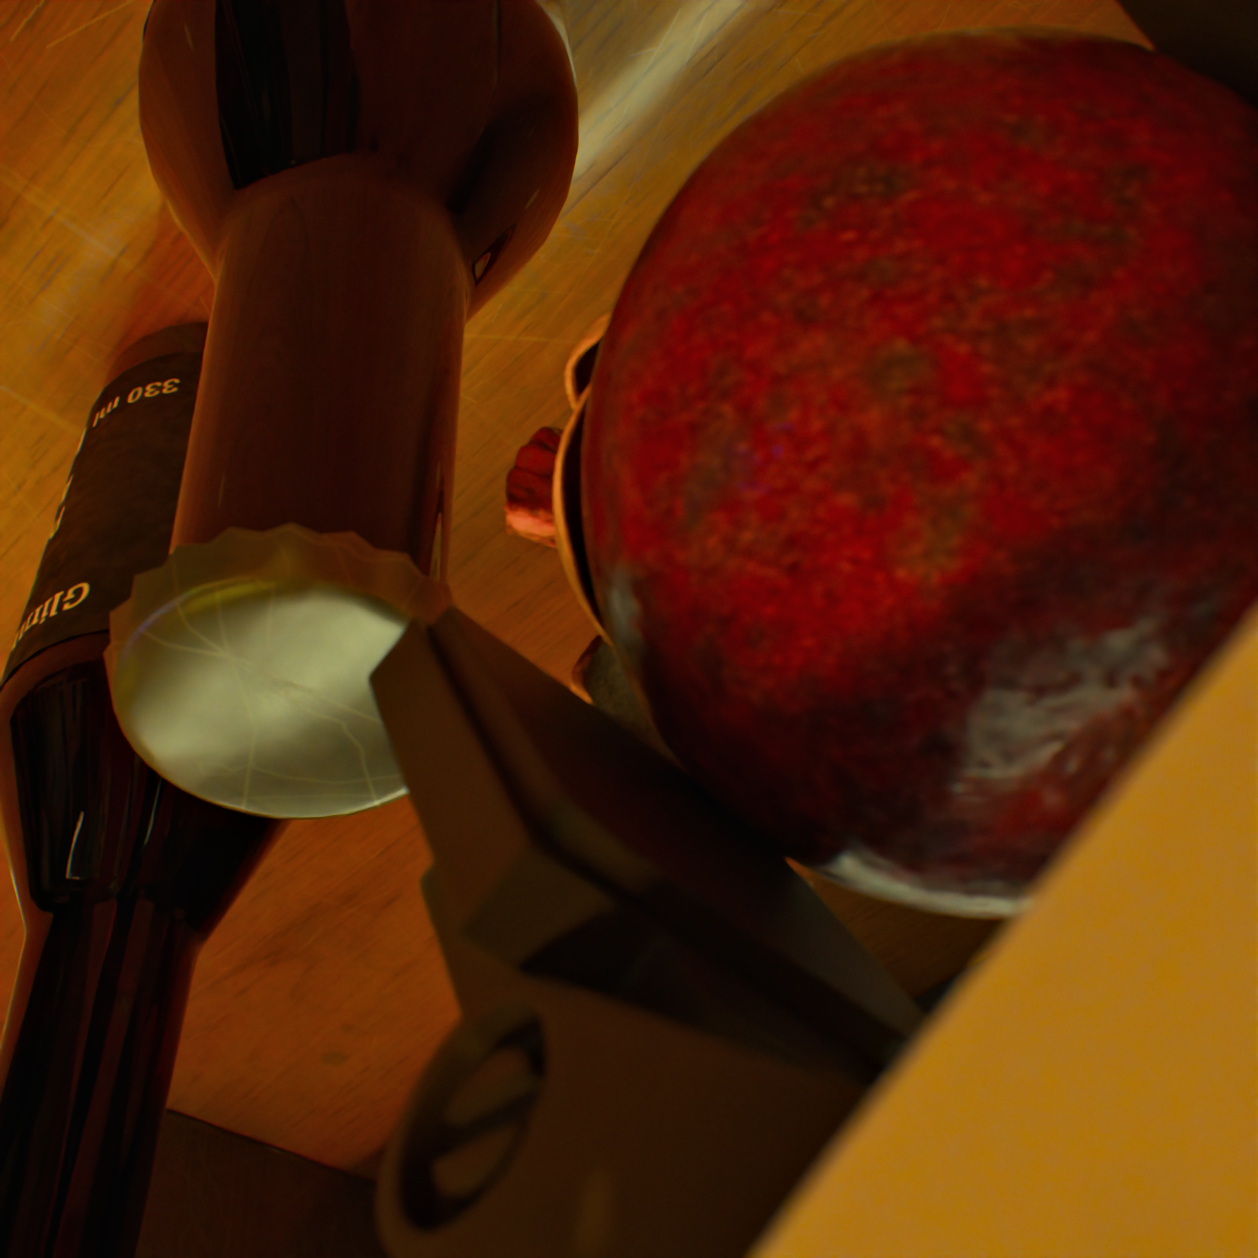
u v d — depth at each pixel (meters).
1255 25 0.093
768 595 0.083
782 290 0.083
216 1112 0.602
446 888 0.068
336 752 0.127
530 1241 0.051
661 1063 0.051
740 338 0.084
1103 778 0.083
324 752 0.127
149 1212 0.564
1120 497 0.077
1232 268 0.079
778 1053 0.063
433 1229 0.060
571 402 0.122
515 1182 0.054
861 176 0.083
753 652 0.085
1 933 0.513
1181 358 0.077
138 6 0.309
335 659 0.120
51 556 0.303
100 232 0.342
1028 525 0.077
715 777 0.096
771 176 0.087
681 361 0.087
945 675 0.080
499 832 0.067
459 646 0.091
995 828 0.086
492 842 0.067
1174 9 0.097
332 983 0.548
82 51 0.314
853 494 0.079
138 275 0.350
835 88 0.090
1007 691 0.080
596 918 0.065
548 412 0.384
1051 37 0.090
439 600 0.122
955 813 0.086
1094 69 0.086
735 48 0.324
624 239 0.352
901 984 0.577
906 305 0.079
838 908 0.541
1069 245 0.078
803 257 0.082
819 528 0.080
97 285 0.351
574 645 0.441
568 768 0.074
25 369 0.364
